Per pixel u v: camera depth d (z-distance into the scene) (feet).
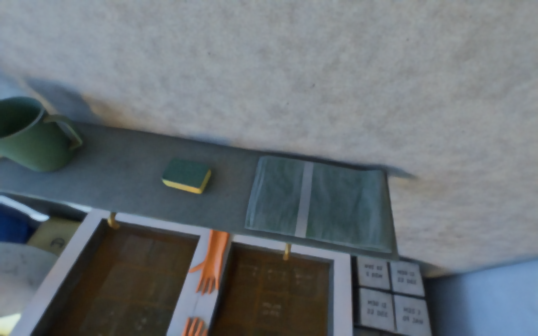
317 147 1.793
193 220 1.571
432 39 1.035
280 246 3.650
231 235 3.696
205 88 1.480
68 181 1.672
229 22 1.114
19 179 1.656
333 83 1.301
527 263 3.090
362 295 3.394
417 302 3.391
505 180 1.763
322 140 1.716
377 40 1.075
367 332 3.553
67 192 1.624
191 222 1.562
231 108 1.591
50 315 3.089
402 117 1.422
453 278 4.247
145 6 1.115
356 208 1.652
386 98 1.328
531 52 1.016
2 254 3.028
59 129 1.650
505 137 1.424
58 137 1.626
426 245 3.168
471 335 3.708
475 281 3.799
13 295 3.076
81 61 1.458
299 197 1.674
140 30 1.221
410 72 1.178
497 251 2.946
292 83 1.345
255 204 1.609
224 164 1.848
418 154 1.676
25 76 1.652
